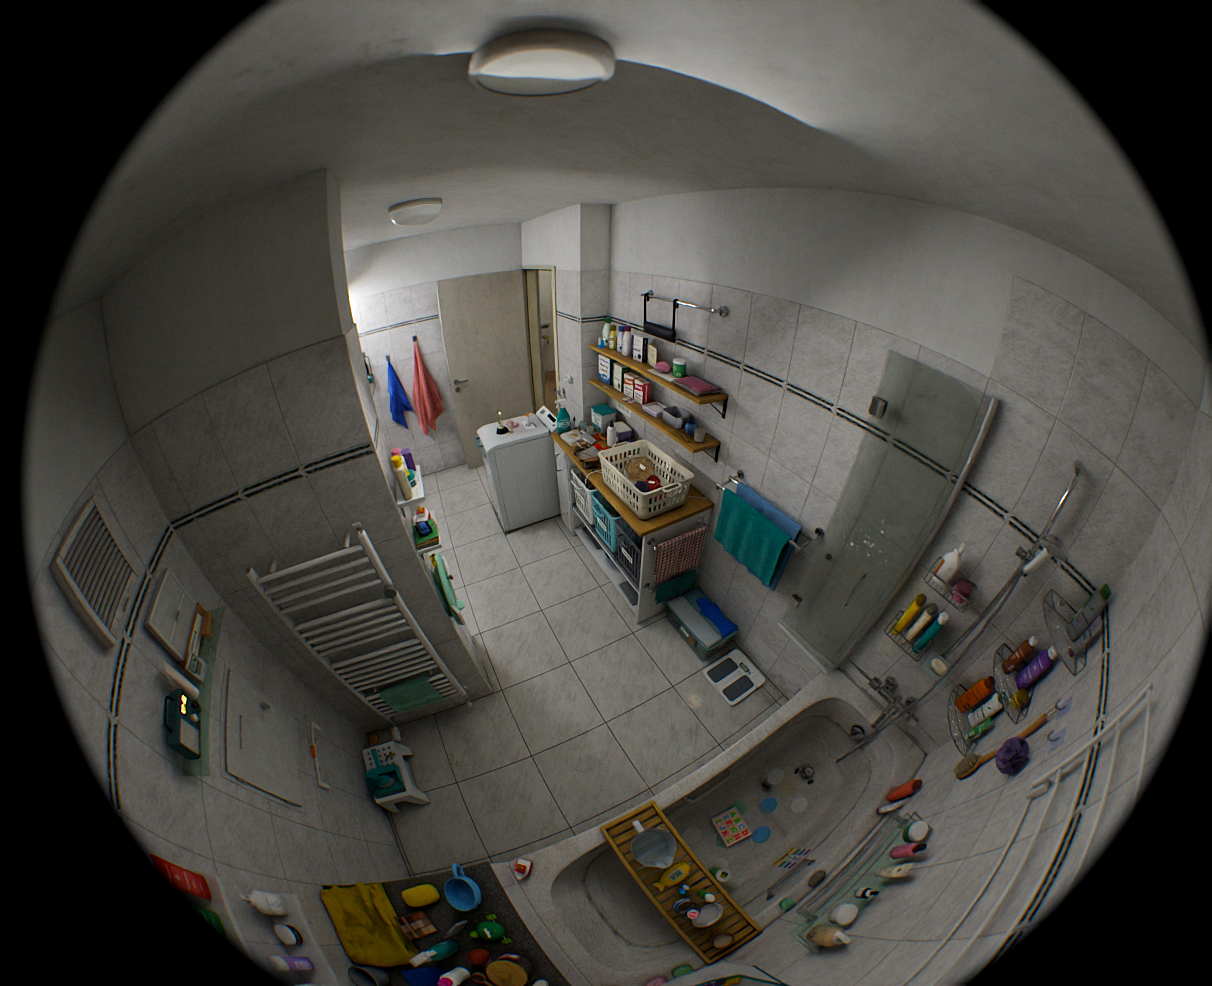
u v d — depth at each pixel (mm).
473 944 401
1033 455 607
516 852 1151
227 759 415
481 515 3246
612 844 883
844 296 1046
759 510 1647
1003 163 203
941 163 352
